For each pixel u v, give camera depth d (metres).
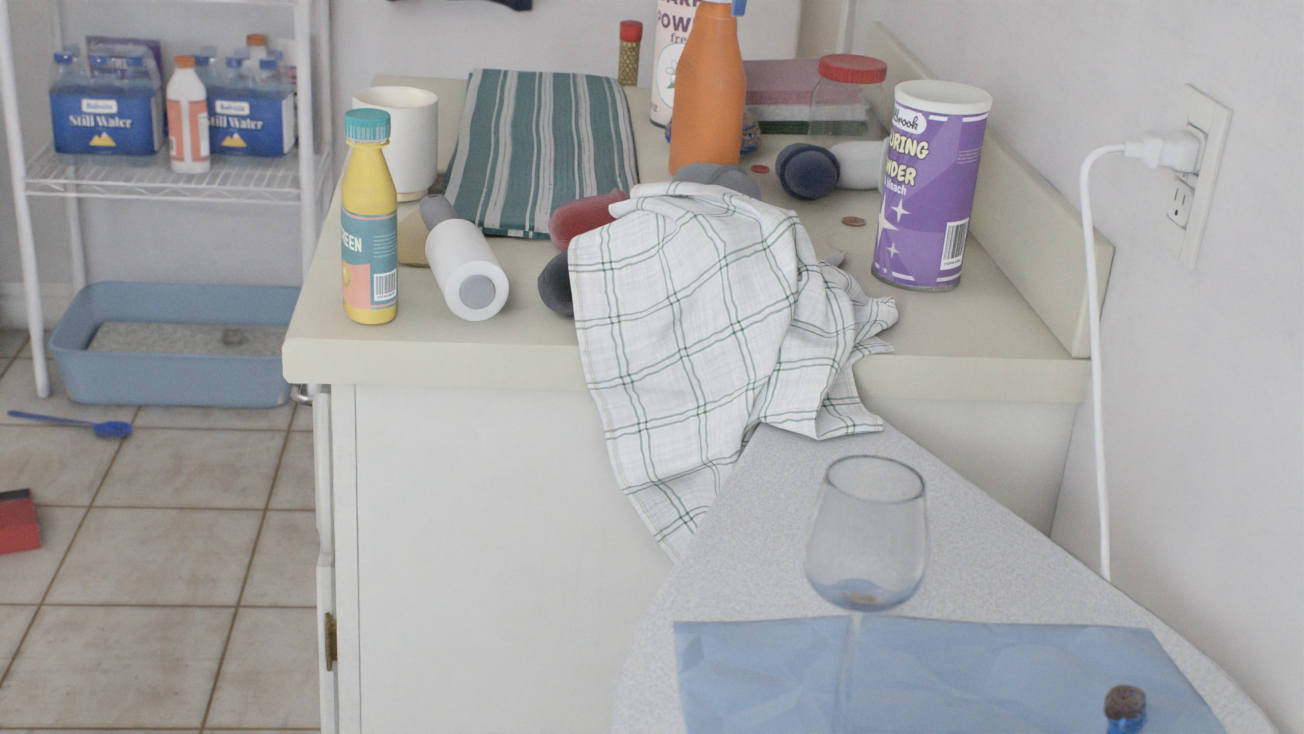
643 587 1.273
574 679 1.308
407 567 1.245
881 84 1.818
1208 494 1.004
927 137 1.260
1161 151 1.016
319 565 1.271
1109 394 1.169
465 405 1.185
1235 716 0.842
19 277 3.247
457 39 3.103
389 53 3.104
